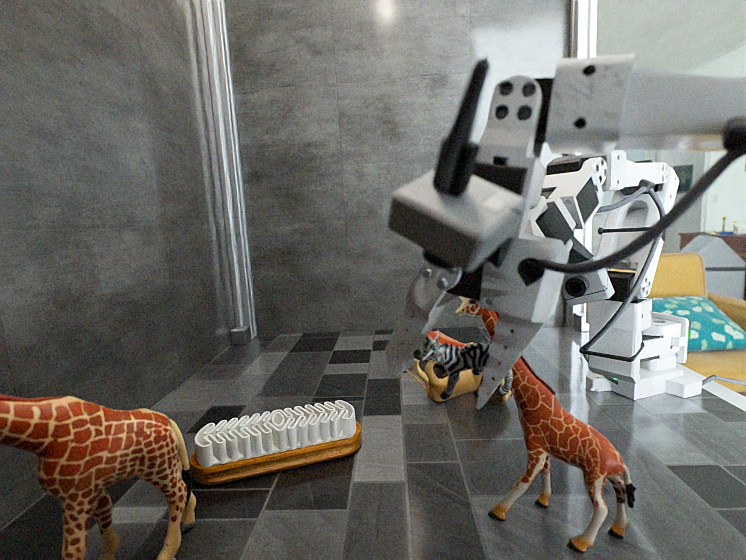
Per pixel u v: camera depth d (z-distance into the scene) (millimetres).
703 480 303
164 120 540
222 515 294
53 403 210
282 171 729
